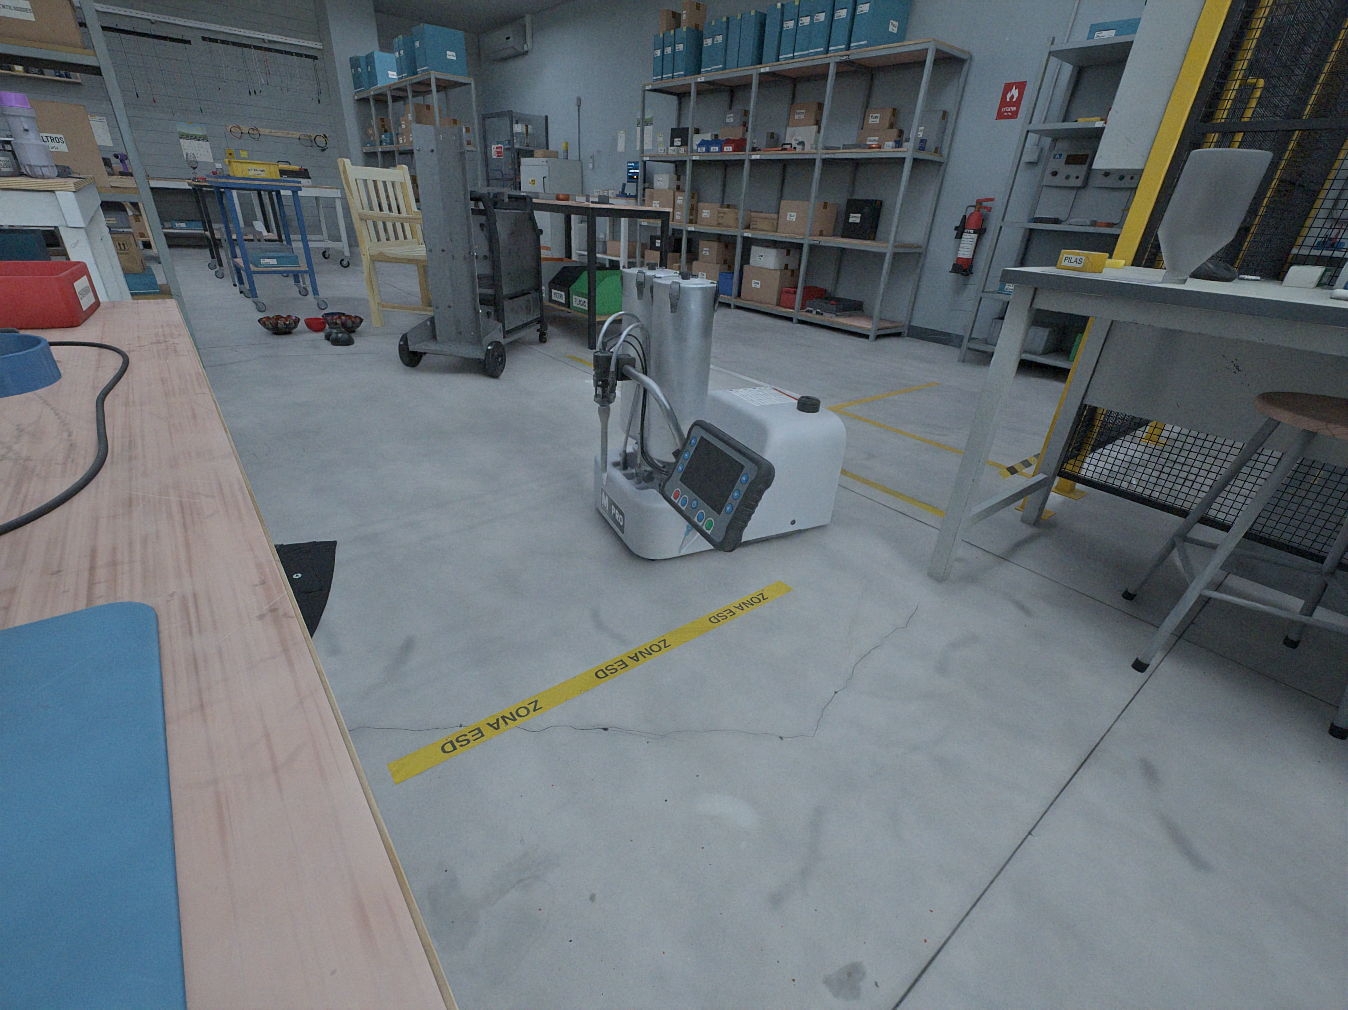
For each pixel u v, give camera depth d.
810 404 1.725
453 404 2.743
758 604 1.495
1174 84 1.527
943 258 4.587
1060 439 1.849
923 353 4.401
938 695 1.247
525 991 0.743
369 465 2.099
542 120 8.360
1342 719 1.193
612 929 0.812
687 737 1.111
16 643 0.143
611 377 1.381
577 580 1.545
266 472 2.002
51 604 0.159
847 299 5.276
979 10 4.005
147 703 0.129
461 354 3.115
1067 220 3.881
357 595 1.435
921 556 1.756
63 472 0.227
